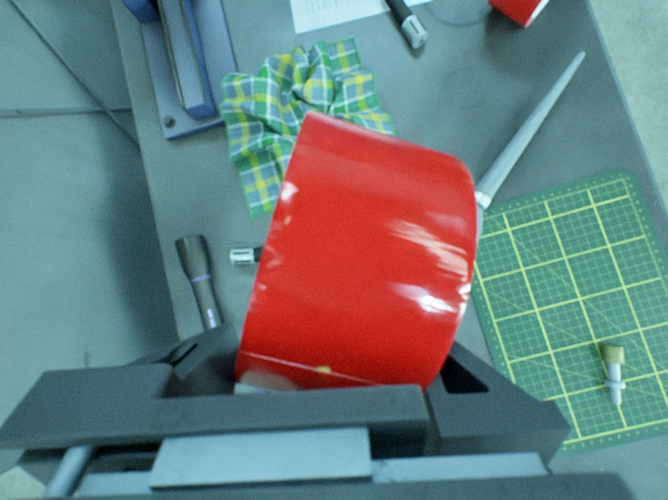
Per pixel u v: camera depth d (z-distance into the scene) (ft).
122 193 1.684
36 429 0.216
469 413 0.281
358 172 0.291
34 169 1.222
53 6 1.546
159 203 1.490
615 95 1.305
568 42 1.341
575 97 1.322
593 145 1.302
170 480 0.192
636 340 1.226
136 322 1.539
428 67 1.398
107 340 1.347
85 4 1.794
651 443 1.204
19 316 1.034
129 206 1.712
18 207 1.124
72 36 1.622
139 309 1.583
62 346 1.149
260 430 0.207
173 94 1.472
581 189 1.286
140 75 1.549
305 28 1.471
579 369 1.240
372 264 0.272
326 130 0.316
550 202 1.295
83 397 0.233
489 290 1.296
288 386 0.323
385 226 0.277
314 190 0.275
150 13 1.467
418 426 0.206
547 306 1.268
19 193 1.140
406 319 0.278
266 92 1.357
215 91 1.450
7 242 1.057
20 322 1.033
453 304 0.279
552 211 1.292
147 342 1.577
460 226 0.291
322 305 0.272
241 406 0.217
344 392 0.219
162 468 0.198
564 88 1.330
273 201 1.426
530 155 1.326
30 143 1.234
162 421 0.213
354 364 0.292
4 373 0.953
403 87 1.404
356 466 0.190
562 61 1.338
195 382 0.289
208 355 0.321
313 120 0.325
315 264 0.267
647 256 1.242
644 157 1.278
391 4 1.379
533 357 1.261
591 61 1.325
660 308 1.224
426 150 0.354
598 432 1.217
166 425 0.211
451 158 0.357
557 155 1.314
